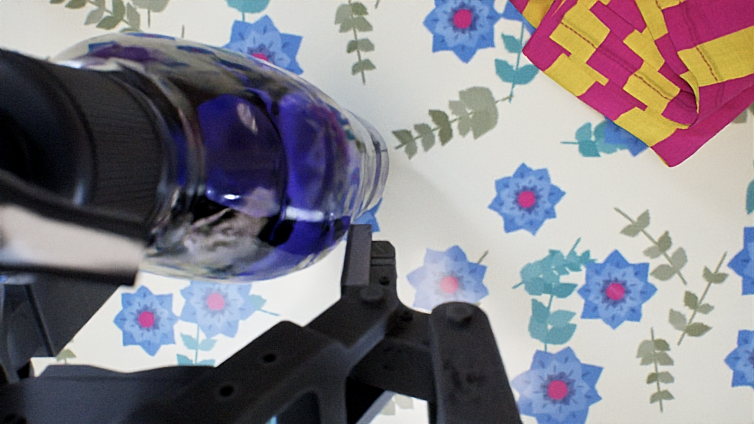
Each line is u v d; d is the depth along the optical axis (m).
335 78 0.276
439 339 0.094
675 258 0.275
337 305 0.104
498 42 0.268
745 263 0.272
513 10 0.265
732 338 0.278
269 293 0.294
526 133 0.272
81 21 0.282
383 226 0.284
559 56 0.259
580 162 0.272
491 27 0.267
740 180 0.267
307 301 0.293
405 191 0.281
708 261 0.274
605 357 0.284
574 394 0.288
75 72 0.074
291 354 0.083
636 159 0.270
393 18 0.270
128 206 0.078
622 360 0.284
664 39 0.247
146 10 0.279
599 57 0.255
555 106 0.270
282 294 0.293
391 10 0.270
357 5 0.271
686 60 0.240
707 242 0.272
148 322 0.301
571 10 0.252
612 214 0.274
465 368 0.086
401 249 0.285
